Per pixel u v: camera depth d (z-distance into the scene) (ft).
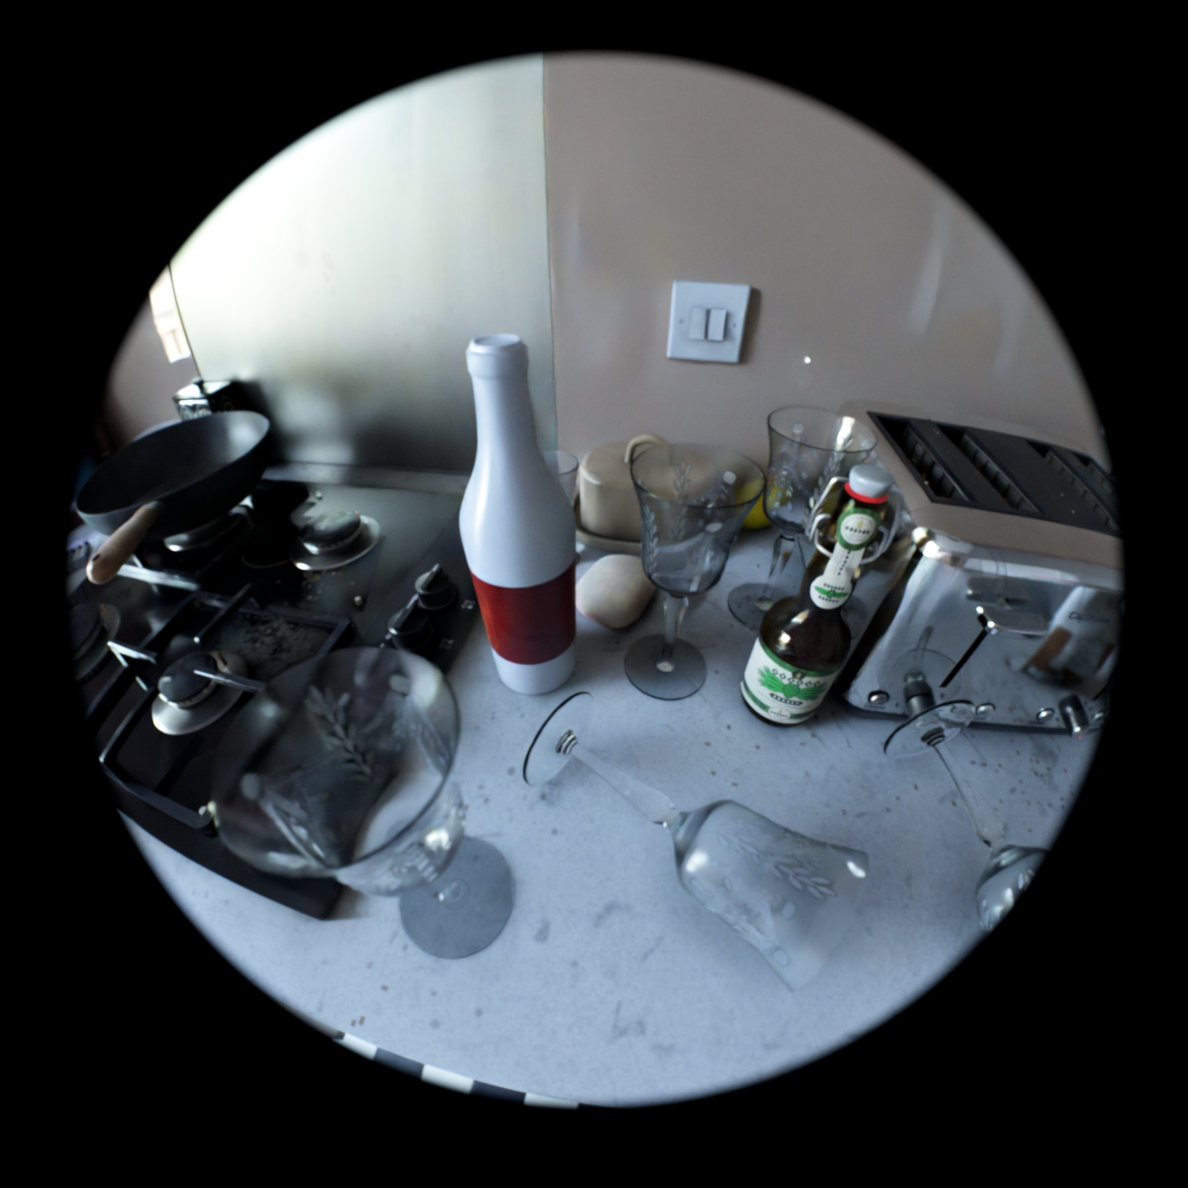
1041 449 1.292
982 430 1.318
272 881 0.902
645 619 1.568
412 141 1.419
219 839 0.957
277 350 2.052
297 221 1.647
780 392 1.795
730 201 1.408
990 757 1.152
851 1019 0.727
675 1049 0.720
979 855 0.954
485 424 0.871
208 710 1.218
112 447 2.503
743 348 1.716
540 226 1.568
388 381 2.076
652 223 1.497
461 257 1.679
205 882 0.894
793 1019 0.746
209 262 1.784
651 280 1.621
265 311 1.928
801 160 1.279
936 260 1.371
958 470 1.092
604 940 0.874
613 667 1.412
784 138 1.245
